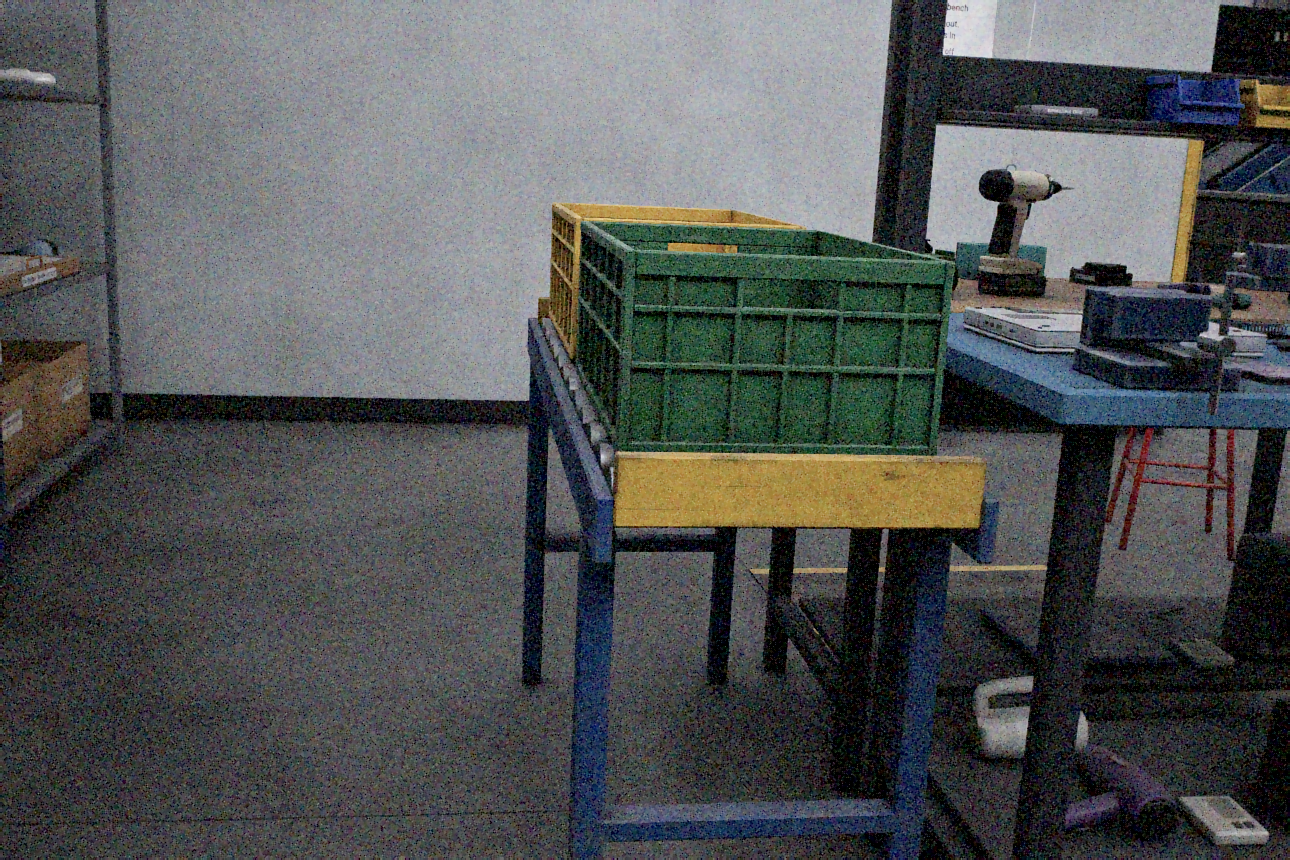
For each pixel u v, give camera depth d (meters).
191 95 4.864
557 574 3.465
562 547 2.684
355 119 4.967
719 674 2.799
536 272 5.196
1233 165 14.676
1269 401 1.411
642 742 2.500
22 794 2.188
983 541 1.411
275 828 2.123
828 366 1.458
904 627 1.585
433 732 2.499
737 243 1.966
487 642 2.967
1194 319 1.463
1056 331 1.644
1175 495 4.652
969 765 2.030
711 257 1.410
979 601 2.805
